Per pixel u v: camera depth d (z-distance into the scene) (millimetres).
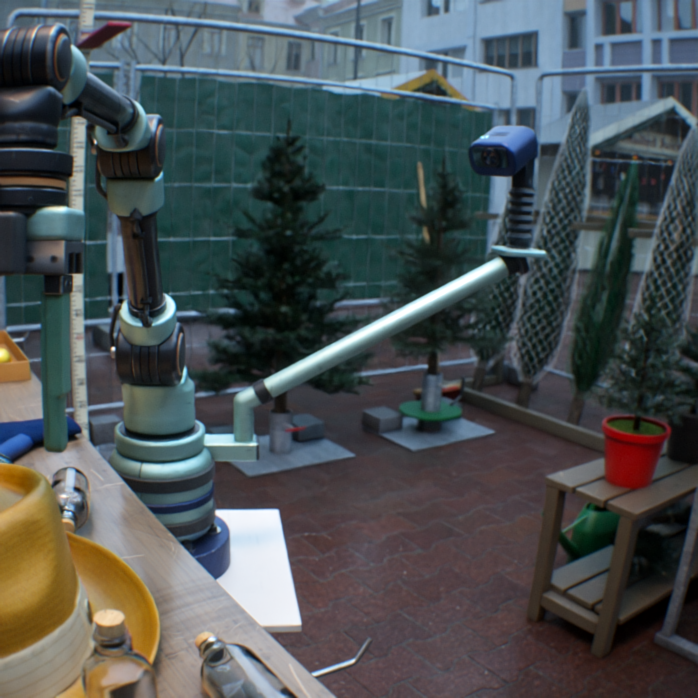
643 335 3355
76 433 864
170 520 893
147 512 687
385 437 3526
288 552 2380
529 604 2000
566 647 1852
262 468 3062
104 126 587
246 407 963
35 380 1110
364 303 6233
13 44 393
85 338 5390
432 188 3464
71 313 3036
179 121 5020
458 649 1859
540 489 2970
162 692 423
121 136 654
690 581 2176
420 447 3398
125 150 664
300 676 455
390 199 6147
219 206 5322
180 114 5009
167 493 880
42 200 406
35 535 416
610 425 1903
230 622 514
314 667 1762
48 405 430
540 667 1766
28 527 413
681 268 3246
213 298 5451
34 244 410
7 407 967
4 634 374
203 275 5375
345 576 2239
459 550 2439
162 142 711
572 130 3811
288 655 478
